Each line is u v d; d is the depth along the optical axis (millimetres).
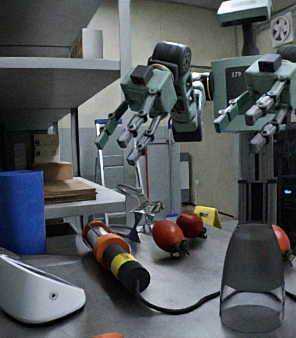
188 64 719
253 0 1120
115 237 558
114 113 644
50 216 860
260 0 1098
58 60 842
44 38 1536
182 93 772
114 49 3674
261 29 3825
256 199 1344
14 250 620
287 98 560
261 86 576
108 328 374
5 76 879
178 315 402
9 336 348
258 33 3917
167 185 4047
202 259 606
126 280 441
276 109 589
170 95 657
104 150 3707
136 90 632
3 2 1082
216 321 381
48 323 383
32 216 634
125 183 937
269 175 1322
